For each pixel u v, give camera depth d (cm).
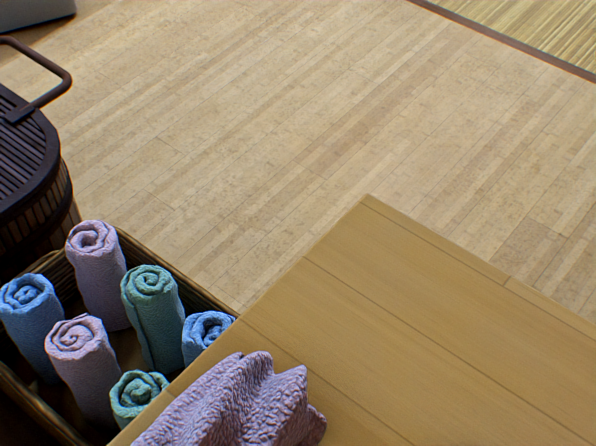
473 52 187.7
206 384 34.6
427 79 180.8
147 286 61.1
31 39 190.0
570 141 167.2
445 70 183.0
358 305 40.9
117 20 195.5
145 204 154.4
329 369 38.4
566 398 37.4
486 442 35.9
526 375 38.2
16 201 70.9
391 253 43.3
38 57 84.4
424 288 41.7
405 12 198.5
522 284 41.9
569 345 39.4
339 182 158.7
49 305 62.1
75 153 163.8
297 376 33.2
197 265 144.4
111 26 193.8
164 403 37.1
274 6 200.0
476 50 188.2
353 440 36.0
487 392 37.6
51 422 60.1
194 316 60.6
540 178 159.8
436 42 190.2
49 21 195.0
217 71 182.3
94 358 58.4
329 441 35.9
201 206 154.1
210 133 168.2
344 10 199.0
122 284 61.8
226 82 179.6
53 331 58.4
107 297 68.6
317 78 180.8
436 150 165.1
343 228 44.4
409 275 42.3
